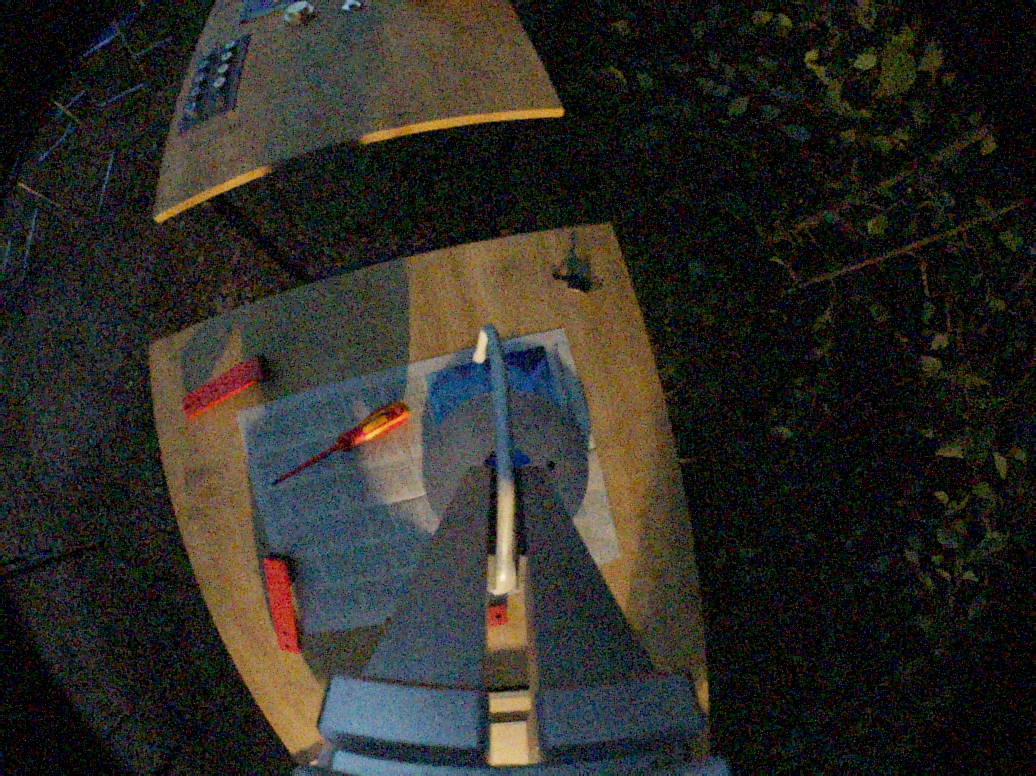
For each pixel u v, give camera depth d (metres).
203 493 0.355
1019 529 0.242
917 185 0.265
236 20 0.400
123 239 0.969
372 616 0.375
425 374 0.408
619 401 0.438
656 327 0.928
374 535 0.385
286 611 0.344
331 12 0.430
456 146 1.216
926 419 0.752
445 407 0.408
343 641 0.366
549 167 1.175
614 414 0.435
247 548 0.359
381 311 0.407
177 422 0.356
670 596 0.428
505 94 0.455
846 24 0.298
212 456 0.362
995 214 0.171
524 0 0.907
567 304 0.438
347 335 0.399
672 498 0.438
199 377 0.366
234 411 0.371
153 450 0.968
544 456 0.411
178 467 0.352
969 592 0.411
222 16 0.396
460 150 1.167
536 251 0.438
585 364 0.435
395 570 0.385
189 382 0.363
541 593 0.065
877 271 0.680
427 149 1.206
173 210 0.376
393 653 0.051
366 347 0.401
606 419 0.433
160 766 0.544
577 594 0.065
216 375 0.370
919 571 0.423
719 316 0.902
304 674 0.351
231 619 0.343
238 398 0.373
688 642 0.427
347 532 0.381
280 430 0.379
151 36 1.011
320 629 0.363
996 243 1.554
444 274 0.420
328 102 0.416
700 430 1.209
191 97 0.377
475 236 1.028
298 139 0.406
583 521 0.420
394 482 0.394
